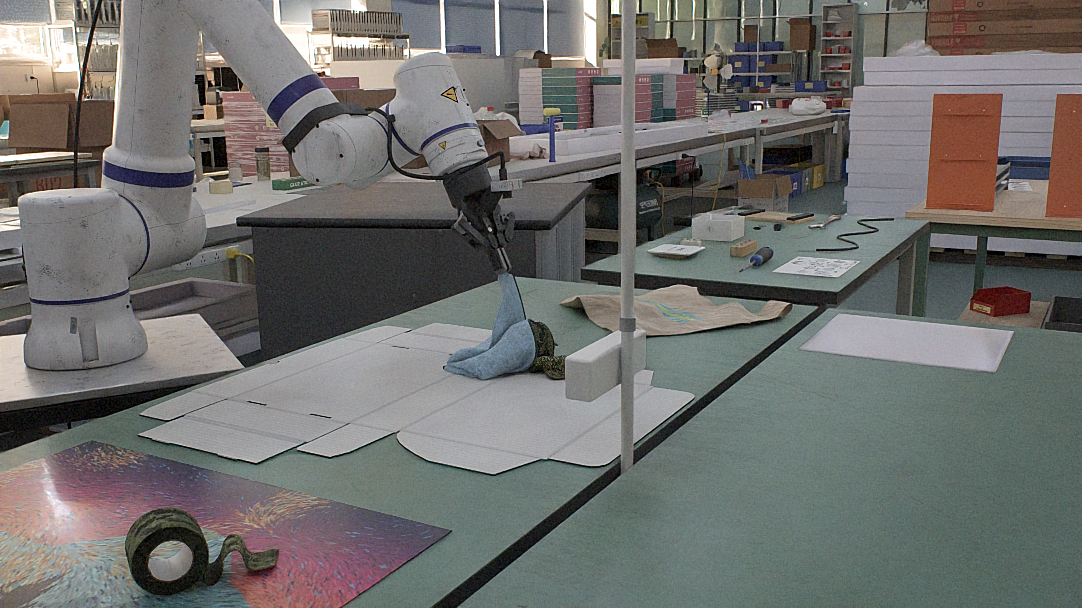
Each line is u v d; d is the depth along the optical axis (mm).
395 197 3234
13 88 11720
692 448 1263
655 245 2691
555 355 1681
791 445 1267
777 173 9984
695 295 2032
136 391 1625
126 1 1742
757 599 905
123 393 1617
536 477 1182
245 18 1539
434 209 2939
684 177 11575
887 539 1014
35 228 1667
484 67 10554
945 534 1023
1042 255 6253
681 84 10607
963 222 3136
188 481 1183
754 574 949
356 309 2847
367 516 1083
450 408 1418
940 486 1138
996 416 1358
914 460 1213
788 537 1022
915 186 6392
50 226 1661
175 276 6425
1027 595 904
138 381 1630
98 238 1697
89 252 1690
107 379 1643
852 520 1057
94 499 1138
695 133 7507
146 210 1816
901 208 6457
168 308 4681
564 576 951
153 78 1765
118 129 1804
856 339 1742
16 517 1095
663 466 1208
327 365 1635
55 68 12149
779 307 1892
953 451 1239
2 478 1202
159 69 1763
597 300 1930
